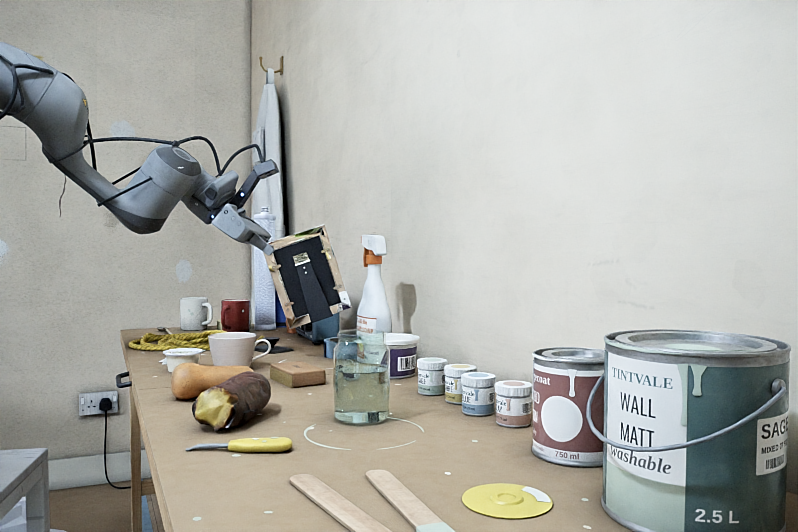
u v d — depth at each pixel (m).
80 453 2.690
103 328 2.719
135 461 1.876
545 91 1.015
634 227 0.848
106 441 2.732
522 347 1.076
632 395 0.544
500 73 1.128
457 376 0.990
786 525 0.551
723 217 0.726
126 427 2.765
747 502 0.506
